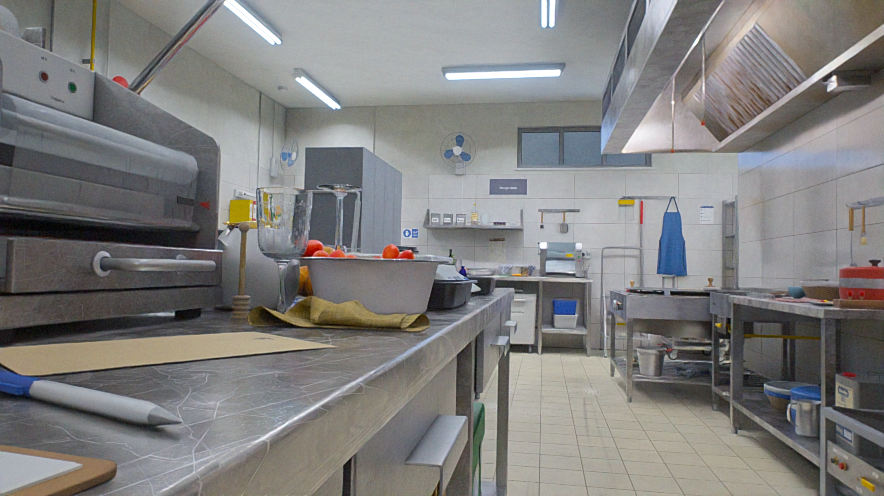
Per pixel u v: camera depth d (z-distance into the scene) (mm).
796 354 3981
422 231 7405
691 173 6897
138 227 654
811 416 2644
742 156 5138
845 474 2022
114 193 555
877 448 2361
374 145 7549
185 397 272
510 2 4557
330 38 5358
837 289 2894
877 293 2539
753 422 3685
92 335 491
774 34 3429
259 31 4996
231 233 784
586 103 7123
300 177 7701
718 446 3153
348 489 353
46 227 637
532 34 5165
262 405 260
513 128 7260
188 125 712
